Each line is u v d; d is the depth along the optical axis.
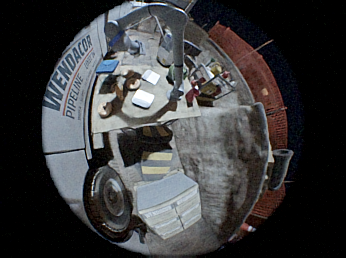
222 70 1.920
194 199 0.617
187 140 1.191
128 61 1.120
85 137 0.323
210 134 0.977
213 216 0.790
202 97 1.616
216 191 0.874
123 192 0.594
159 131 0.871
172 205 0.489
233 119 0.699
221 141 0.875
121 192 0.562
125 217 0.275
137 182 0.844
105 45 0.351
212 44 1.672
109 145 0.795
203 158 1.035
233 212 0.501
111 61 0.212
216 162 0.922
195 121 1.103
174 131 1.297
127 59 1.112
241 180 0.580
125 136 0.943
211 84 1.378
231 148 0.750
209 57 2.062
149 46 1.516
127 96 0.350
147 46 1.478
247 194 0.434
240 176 0.605
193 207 0.581
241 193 0.517
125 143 0.923
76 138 0.215
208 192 0.978
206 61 2.203
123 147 0.896
